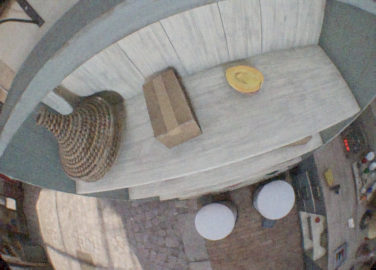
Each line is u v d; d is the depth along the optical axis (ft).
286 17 1.058
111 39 0.232
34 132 1.160
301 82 1.253
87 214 7.031
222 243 5.066
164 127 1.171
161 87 1.307
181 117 1.156
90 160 1.156
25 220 8.709
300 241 4.125
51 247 6.849
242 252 4.705
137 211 6.419
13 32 0.485
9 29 0.419
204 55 1.429
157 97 1.281
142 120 1.581
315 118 1.111
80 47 0.221
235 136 1.272
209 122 1.376
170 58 1.391
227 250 4.898
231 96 1.404
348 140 2.452
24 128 1.023
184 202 6.066
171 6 0.205
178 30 1.140
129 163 1.454
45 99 1.324
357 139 2.348
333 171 2.584
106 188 1.431
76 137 1.119
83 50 0.230
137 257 5.575
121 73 1.407
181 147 1.367
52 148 1.381
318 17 0.985
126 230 6.198
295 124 1.155
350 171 2.384
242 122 1.295
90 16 0.210
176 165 1.324
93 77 1.340
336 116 1.042
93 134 1.184
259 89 1.237
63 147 1.116
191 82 1.578
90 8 0.258
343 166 2.510
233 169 2.253
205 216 3.875
